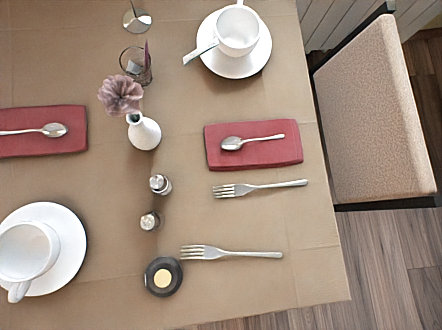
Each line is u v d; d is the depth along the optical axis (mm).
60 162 563
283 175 592
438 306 1313
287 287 553
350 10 1051
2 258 483
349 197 690
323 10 1032
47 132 556
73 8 623
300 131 612
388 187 580
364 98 623
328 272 564
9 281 455
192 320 530
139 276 537
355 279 1306
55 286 506
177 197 568
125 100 366
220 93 614
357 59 635
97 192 558
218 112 606
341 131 700
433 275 1336
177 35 630
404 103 537
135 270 538
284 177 592
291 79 632
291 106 621
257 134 592
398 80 545
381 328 1277
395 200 581
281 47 644
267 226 571
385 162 583
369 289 1303
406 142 534
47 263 463
